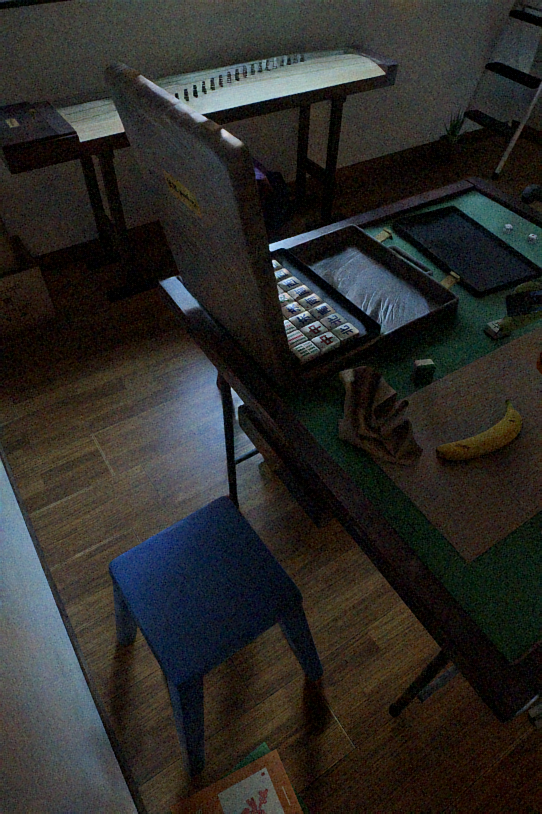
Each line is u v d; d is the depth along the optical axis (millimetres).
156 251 2440
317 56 2364
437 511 713
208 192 592
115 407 1820
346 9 2291
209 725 1204
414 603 637
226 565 974
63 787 637
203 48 2077
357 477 748
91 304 2180
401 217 1216
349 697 1248
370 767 1157
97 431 1750
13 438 1723
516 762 1167
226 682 1264
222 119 1919
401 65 2643
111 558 1462
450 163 3111
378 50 2514
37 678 771
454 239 1153
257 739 1188
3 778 473
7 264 1896
